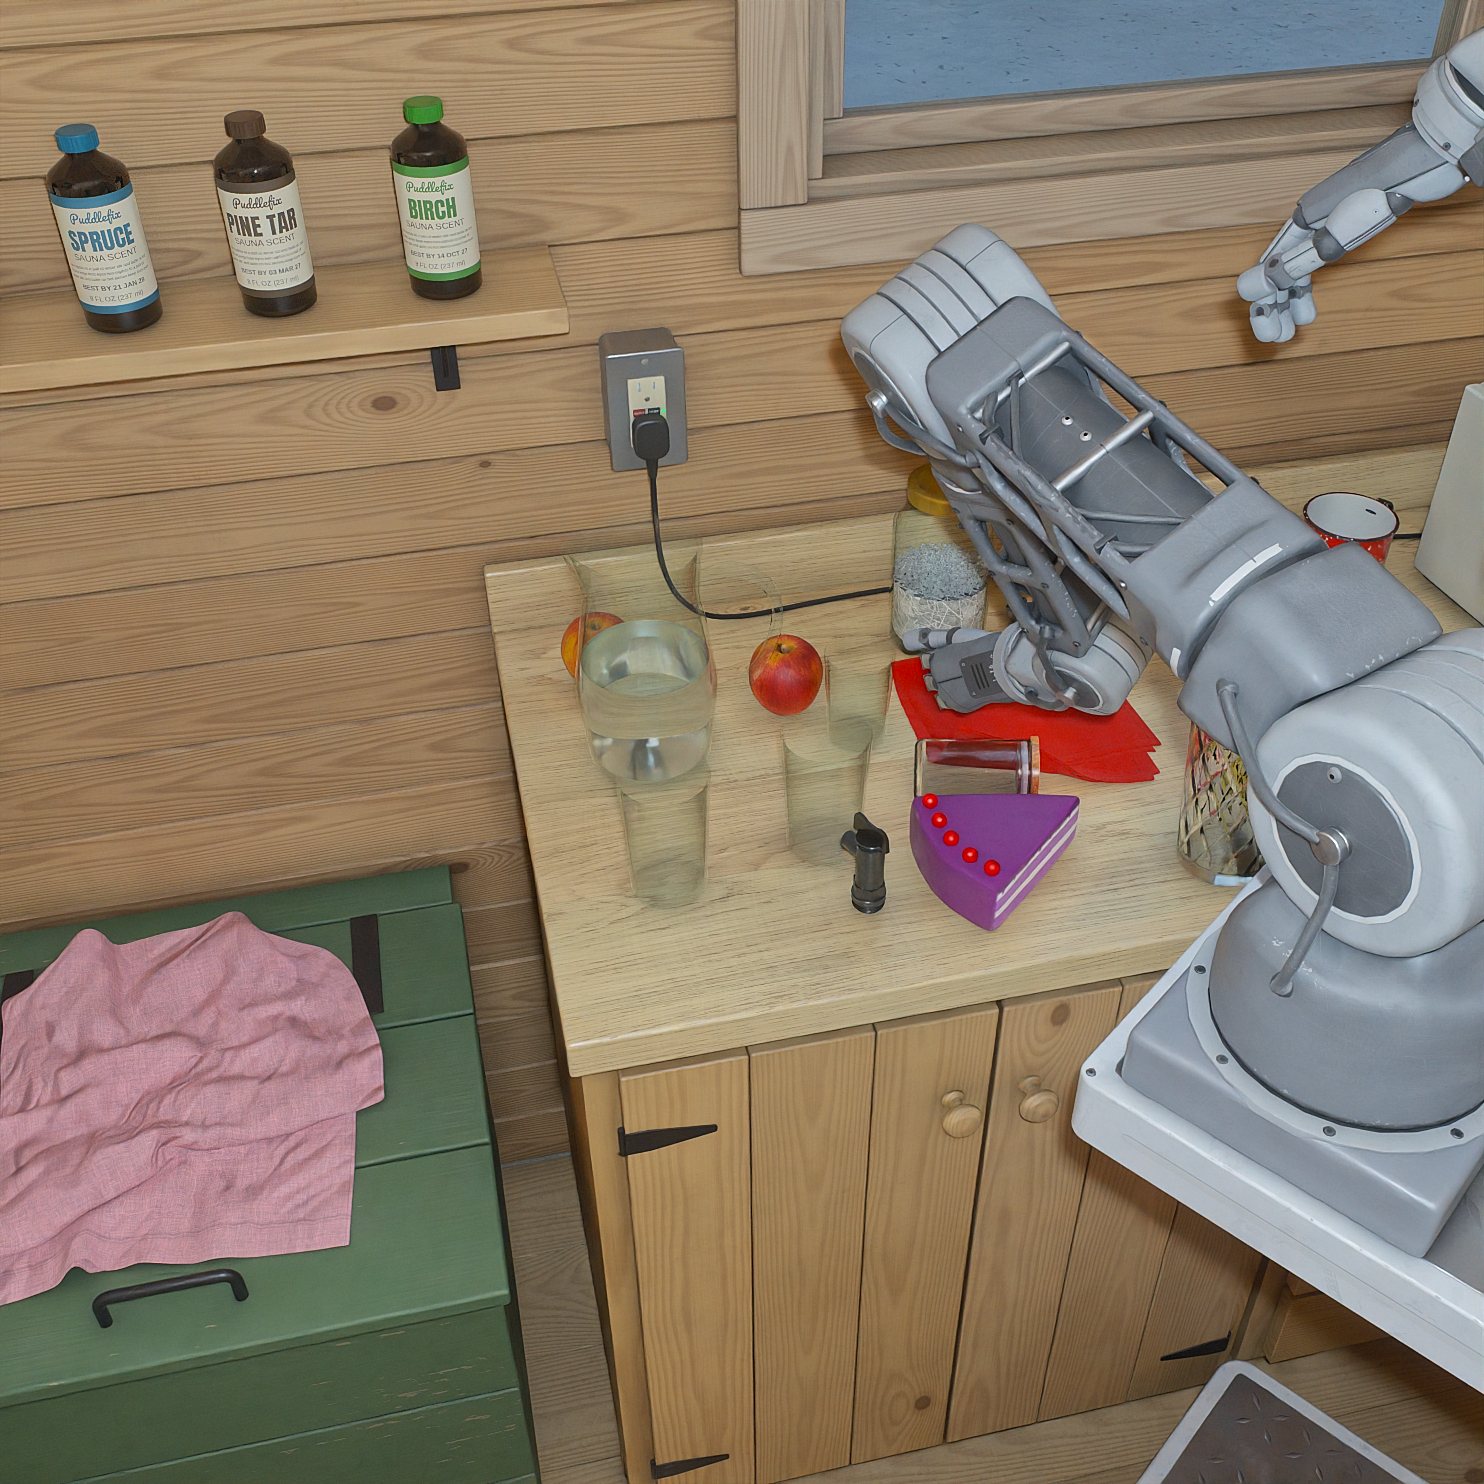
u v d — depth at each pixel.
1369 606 0.713
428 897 1.739
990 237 0.867
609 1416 1.875
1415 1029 0.703
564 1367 1.922
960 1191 1.443
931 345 0.860
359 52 1.259
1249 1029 0.764
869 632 1.593
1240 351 1.610
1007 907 1.277
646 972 1.251
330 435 1.450
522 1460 1.585
